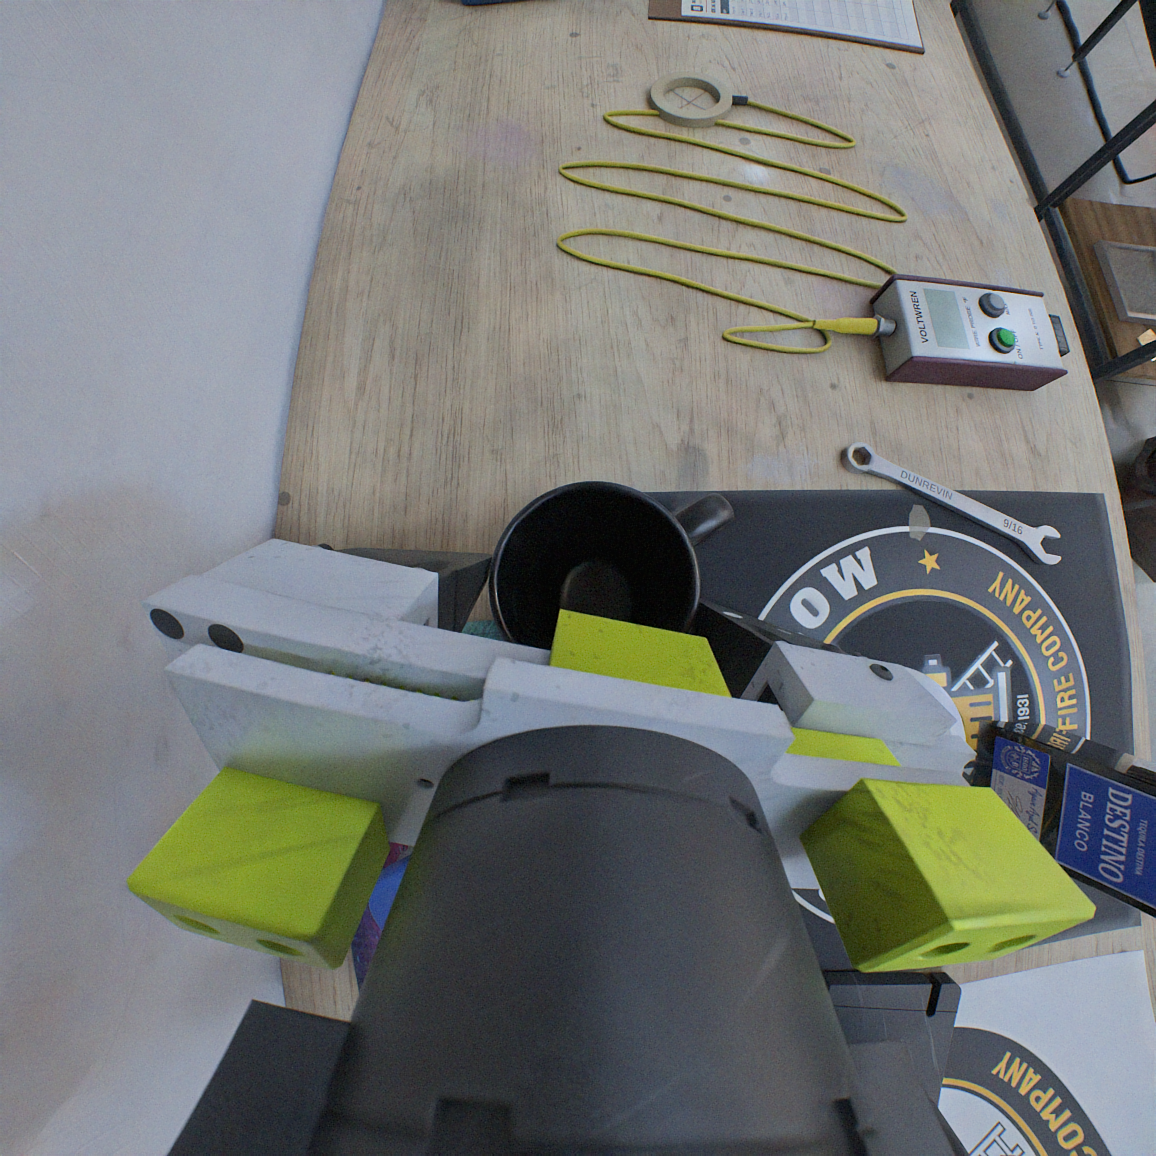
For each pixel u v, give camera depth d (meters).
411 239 0.271
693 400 0.251
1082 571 0.233
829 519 0.240
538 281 0.264
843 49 0.296
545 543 0.181
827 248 0.265
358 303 0.265
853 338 0.255
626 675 0.051
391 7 0.315
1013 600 0.232
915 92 0.289
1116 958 0.201
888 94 0.288
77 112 0.123
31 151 0.112
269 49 0.206
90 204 0.129
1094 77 1.397
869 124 0.282
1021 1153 0.186
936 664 0.228
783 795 0.054
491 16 0.308
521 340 0.258
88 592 0.142
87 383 0.138
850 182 0.273
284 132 0.232
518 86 0.291
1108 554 0.234
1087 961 0.201
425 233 0.272
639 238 0.266
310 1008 0.207
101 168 0.131
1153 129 1.355
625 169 0.276
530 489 0.246
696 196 0.272
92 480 0.143
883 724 0.076
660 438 0.248
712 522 0.152
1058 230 1.036
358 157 0.284
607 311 0.260
